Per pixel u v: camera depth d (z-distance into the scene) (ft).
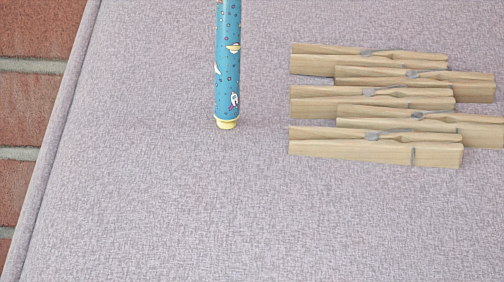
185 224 1.518
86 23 2.019
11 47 2.494
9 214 2.740
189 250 1.482
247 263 1.466
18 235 1.573
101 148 1.679
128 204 1.559
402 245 1.506
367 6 2.013
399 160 1.654
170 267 1.461
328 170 1.627
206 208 1.542
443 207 1.582
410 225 1.542
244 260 1.469
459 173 1.650
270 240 1.495
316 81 1.840
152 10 1.997
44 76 2.531
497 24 1.993
